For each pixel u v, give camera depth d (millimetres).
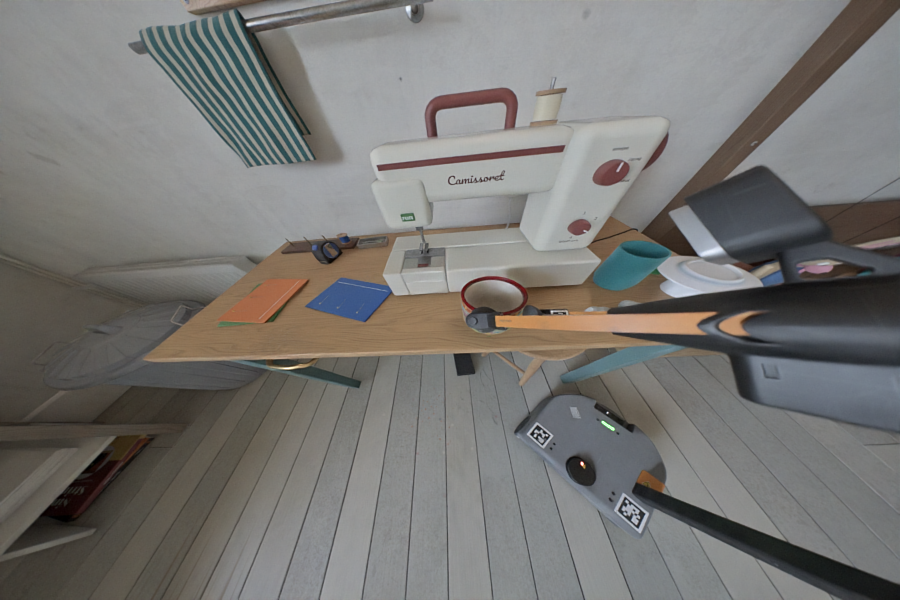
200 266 699
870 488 546
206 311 429
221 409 910
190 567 560
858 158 483
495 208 603
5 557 490
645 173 516
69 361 588
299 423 837
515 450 704
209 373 815
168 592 527
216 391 981
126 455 768
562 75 364
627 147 205
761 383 80
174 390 1005
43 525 632
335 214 615
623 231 520
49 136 430
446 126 429
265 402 918
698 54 340
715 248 91
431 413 821
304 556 561
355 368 1010
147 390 1018
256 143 404
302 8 276
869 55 337
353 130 433
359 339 334
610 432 607
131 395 1004
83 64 341
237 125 378
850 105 396
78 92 371
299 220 632
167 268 709
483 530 570
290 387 963
